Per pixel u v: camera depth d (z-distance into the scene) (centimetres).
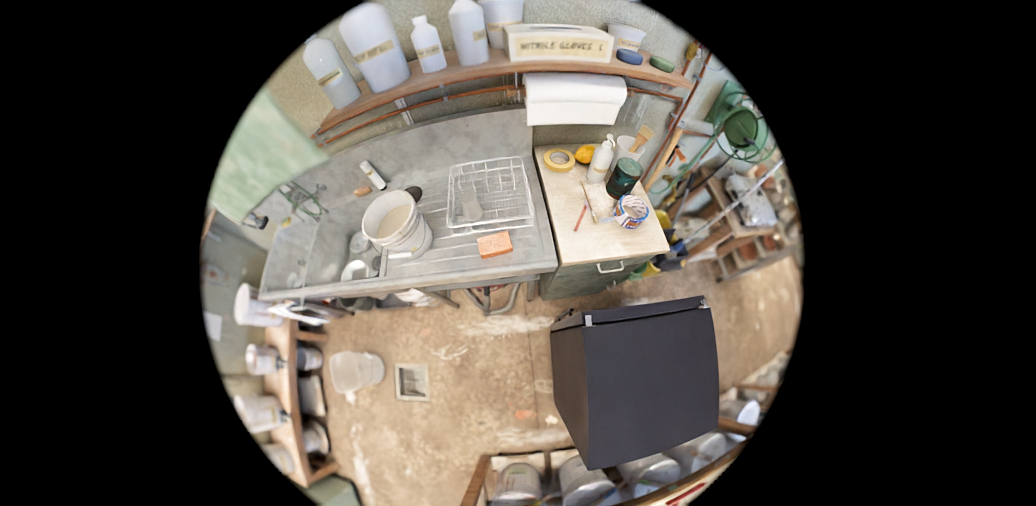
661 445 44.4
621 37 31.5
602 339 60.1
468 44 29.3
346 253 108.1
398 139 67.9
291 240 104.0
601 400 53.6
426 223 69.4
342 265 103.9
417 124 65.8
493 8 26.7
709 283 137.6
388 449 119.1
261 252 120.7
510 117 65.9
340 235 103.6
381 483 106.6
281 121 15.1
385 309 159.8
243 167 17.6
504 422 123.5
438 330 150.2
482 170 81.2
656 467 65.1
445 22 33.8
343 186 84.0
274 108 12.8
